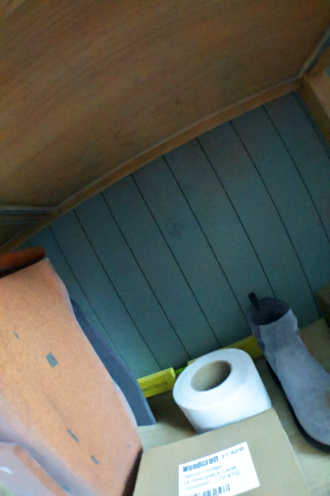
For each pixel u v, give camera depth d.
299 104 0.500
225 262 0.585
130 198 0.595
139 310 0.636
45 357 0.279
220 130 0.540
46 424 0.240
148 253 0.610
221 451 0.264
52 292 0.344
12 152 0.253
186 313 0.619
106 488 0.268
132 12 0.149
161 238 0.599
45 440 0.237
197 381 0.420
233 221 0.568
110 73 0.215
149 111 0.332
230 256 0.581
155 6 0.150
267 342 0.375
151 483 0.253
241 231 0.568
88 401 0.306
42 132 0.252
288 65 0.348
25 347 0.258
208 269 0.593
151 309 0.631
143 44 0.193
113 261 0.626
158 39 0.194
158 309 0.628
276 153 0.528
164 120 0.385
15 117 0.202
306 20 0.224
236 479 0.213
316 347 0.454
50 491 0.221
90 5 0.126
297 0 0.181
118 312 0.646
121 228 0.610
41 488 0.225
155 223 0.596
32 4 0.103
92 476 0.260
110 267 0.630
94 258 0.633
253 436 0.265
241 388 0.330
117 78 0.228
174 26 0.183
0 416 0.237
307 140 0.511
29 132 0.238
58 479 0.269
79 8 0.124
